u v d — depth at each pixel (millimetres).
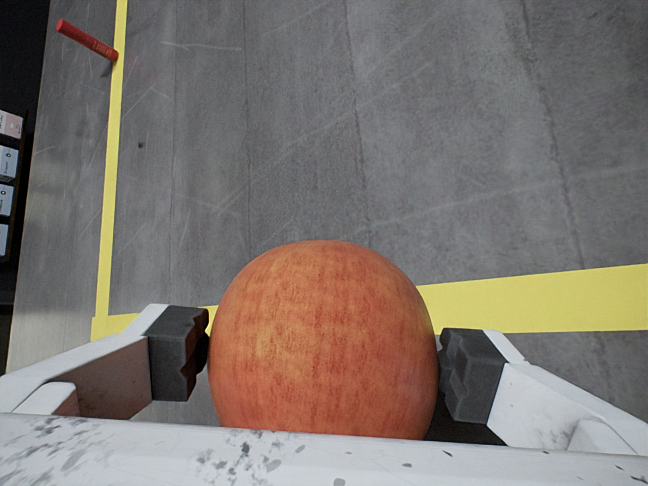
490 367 80
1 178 1386
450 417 185
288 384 69
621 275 156
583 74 175
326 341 71
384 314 76
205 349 95
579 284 163
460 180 200
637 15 166
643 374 147
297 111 278
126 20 475
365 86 246
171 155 367
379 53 243
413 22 232
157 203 368
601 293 159
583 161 170
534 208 178
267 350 72
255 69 313
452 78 212
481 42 205
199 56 365
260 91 305
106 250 413
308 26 285
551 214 174
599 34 174
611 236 160
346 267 81
